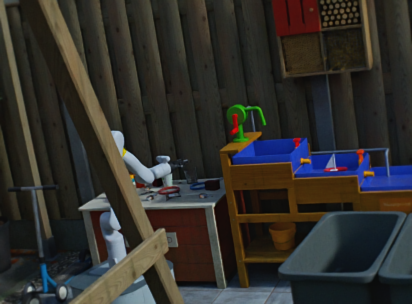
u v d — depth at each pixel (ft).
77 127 6.519
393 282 5.799
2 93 16.260
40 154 16.298
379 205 11.571
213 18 13.949
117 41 14.771
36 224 13.608
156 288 7.624
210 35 13.999
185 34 14.265
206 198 13.089
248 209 14.645
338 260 7.683
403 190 11.394
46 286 13.704
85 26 15.027
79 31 15.053
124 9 14.515
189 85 14.413
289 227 13.233
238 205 13.988
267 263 13.950
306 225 14.269
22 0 5.824
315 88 13.348
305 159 12.570
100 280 6.269
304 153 12.851
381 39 12.824
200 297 12.851
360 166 11.934
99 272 12.076
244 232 14.213
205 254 13.078
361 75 13.036
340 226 7.607
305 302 6.310
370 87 13.030
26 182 16.672
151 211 13.276
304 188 11.995
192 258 13.208
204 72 14.213
